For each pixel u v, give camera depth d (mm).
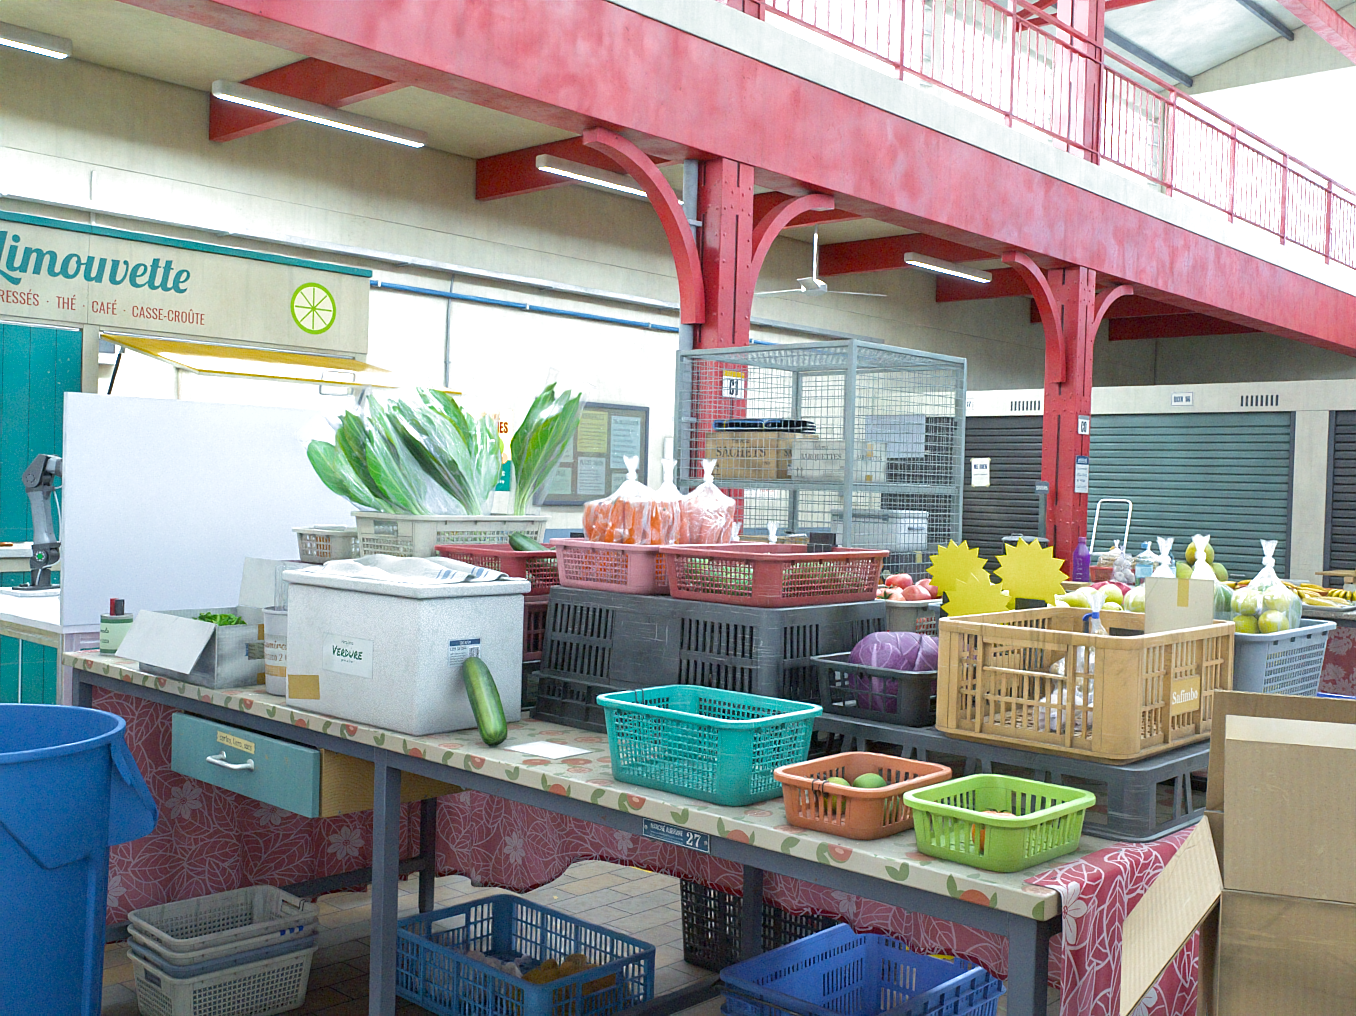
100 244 6640
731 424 6195
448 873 4071
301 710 2556
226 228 9323
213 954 3123
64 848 2575
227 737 2724
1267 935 1212
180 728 2859
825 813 1844
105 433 3722
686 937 3730
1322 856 1209
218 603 3986
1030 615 2144
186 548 3907
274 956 3232
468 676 2335
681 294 8205
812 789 1738
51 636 3736
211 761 2689
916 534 6129
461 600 2384
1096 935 1594
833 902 3118
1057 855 1662
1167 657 1853
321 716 2499
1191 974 1799
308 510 4196
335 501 4266
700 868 3374
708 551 2257
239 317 7199
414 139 8895
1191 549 6959
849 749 2052
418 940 3317
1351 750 1237
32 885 2536
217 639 2778
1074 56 11639
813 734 2249
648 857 3492
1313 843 1215
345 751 2477
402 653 2347
